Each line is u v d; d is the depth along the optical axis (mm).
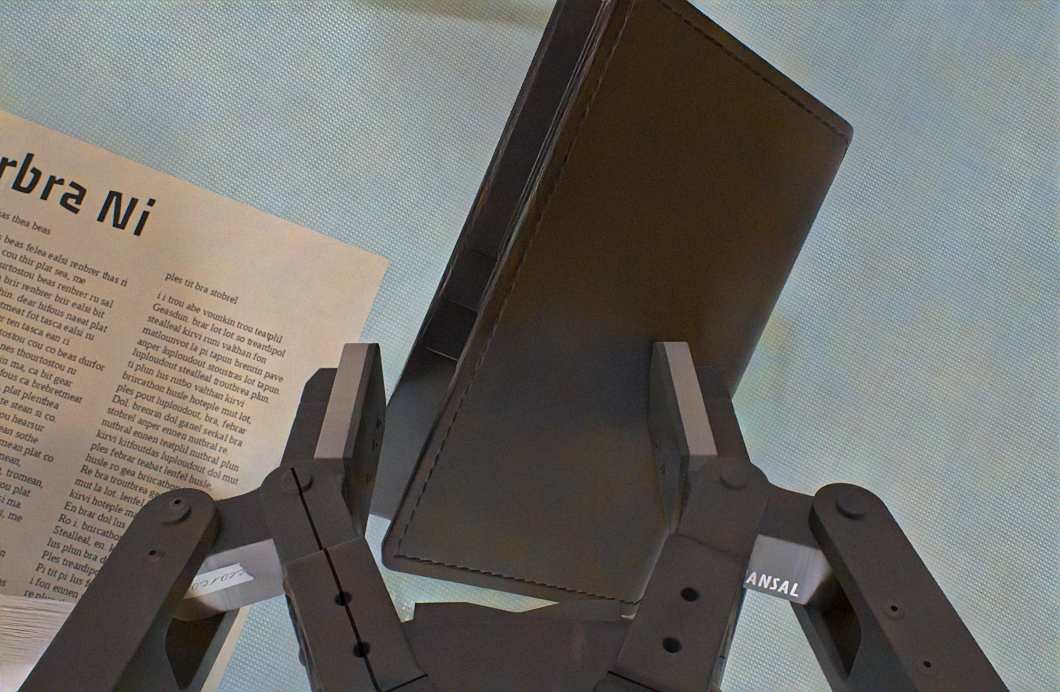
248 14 268
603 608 134
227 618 155
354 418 166
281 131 266
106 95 262
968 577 274
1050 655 274
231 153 264
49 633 217
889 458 275
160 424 254
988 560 275
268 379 258
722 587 129
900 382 278
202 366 256
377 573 130
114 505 250
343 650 120
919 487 275
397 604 256
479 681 123
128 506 251
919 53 290
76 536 249
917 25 291
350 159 267
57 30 262
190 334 257
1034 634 274
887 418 277
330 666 118
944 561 274
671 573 131
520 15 277
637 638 122
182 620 153
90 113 261
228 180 263
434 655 126
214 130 264
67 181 258
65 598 247
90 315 255
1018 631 274
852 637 152
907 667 125
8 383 251
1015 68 293
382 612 125
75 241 256
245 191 263
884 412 277
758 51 284
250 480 255
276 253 262
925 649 128
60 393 252
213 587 149
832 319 278
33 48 261
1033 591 276
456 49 274
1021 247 287
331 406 169
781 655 266
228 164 263
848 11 289
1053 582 277
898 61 289
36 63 260
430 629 130
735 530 144
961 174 287
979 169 288
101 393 253
